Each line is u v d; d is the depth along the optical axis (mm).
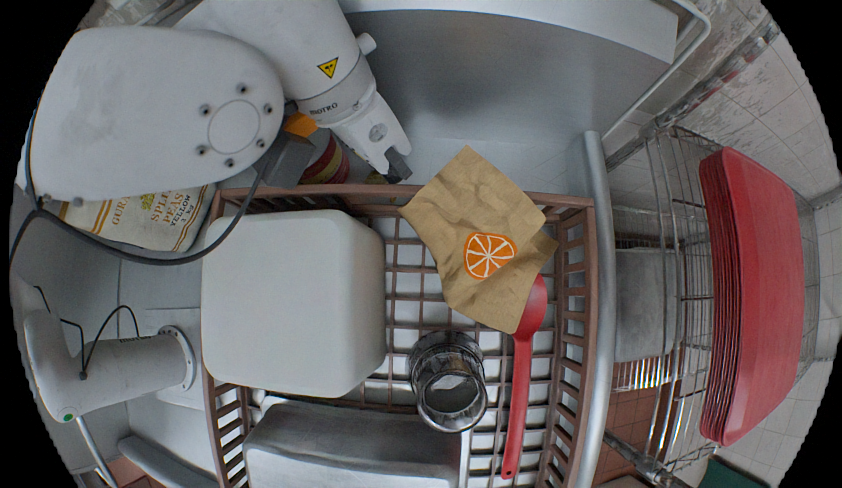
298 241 242
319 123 218
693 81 237
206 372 274
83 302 278
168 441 342
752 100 198
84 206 177
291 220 245
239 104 92
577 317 315
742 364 198
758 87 166
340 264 240
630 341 550
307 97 178
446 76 281
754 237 208
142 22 125
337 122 215
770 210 214
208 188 389
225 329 230
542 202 306
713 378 242
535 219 299
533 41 214
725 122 282
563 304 358
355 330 244
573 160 391
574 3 170
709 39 156
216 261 240
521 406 340
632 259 577
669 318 555
